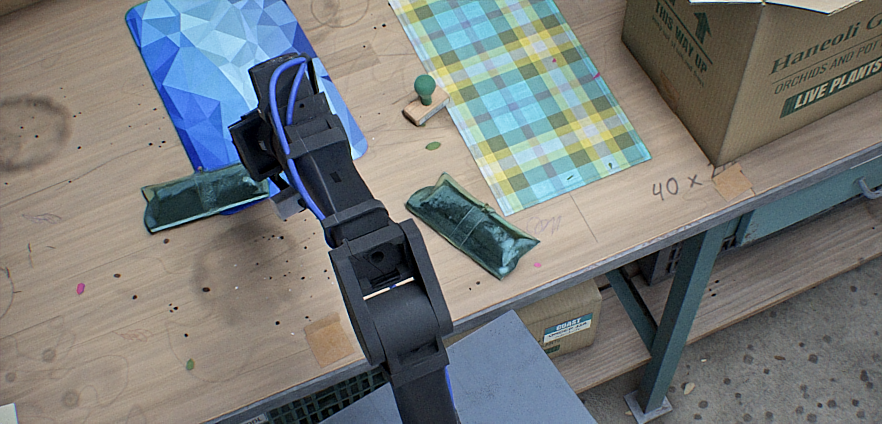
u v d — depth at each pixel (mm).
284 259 1649
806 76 1617
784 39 1496
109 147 1741
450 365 1550
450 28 1842
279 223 1677
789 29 1480
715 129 1660
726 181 1706
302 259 1649
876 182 1897
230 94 1782
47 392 1551
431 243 1660
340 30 1843
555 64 1807
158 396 1549
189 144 1739
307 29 1845
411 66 1808
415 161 1725
